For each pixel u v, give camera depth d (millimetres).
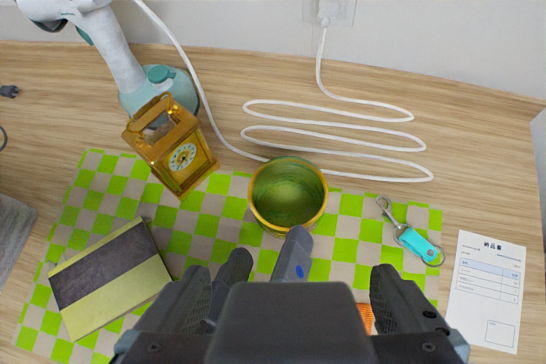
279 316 70
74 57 576
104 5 321
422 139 487
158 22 351
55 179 496
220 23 479
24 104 564
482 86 460
